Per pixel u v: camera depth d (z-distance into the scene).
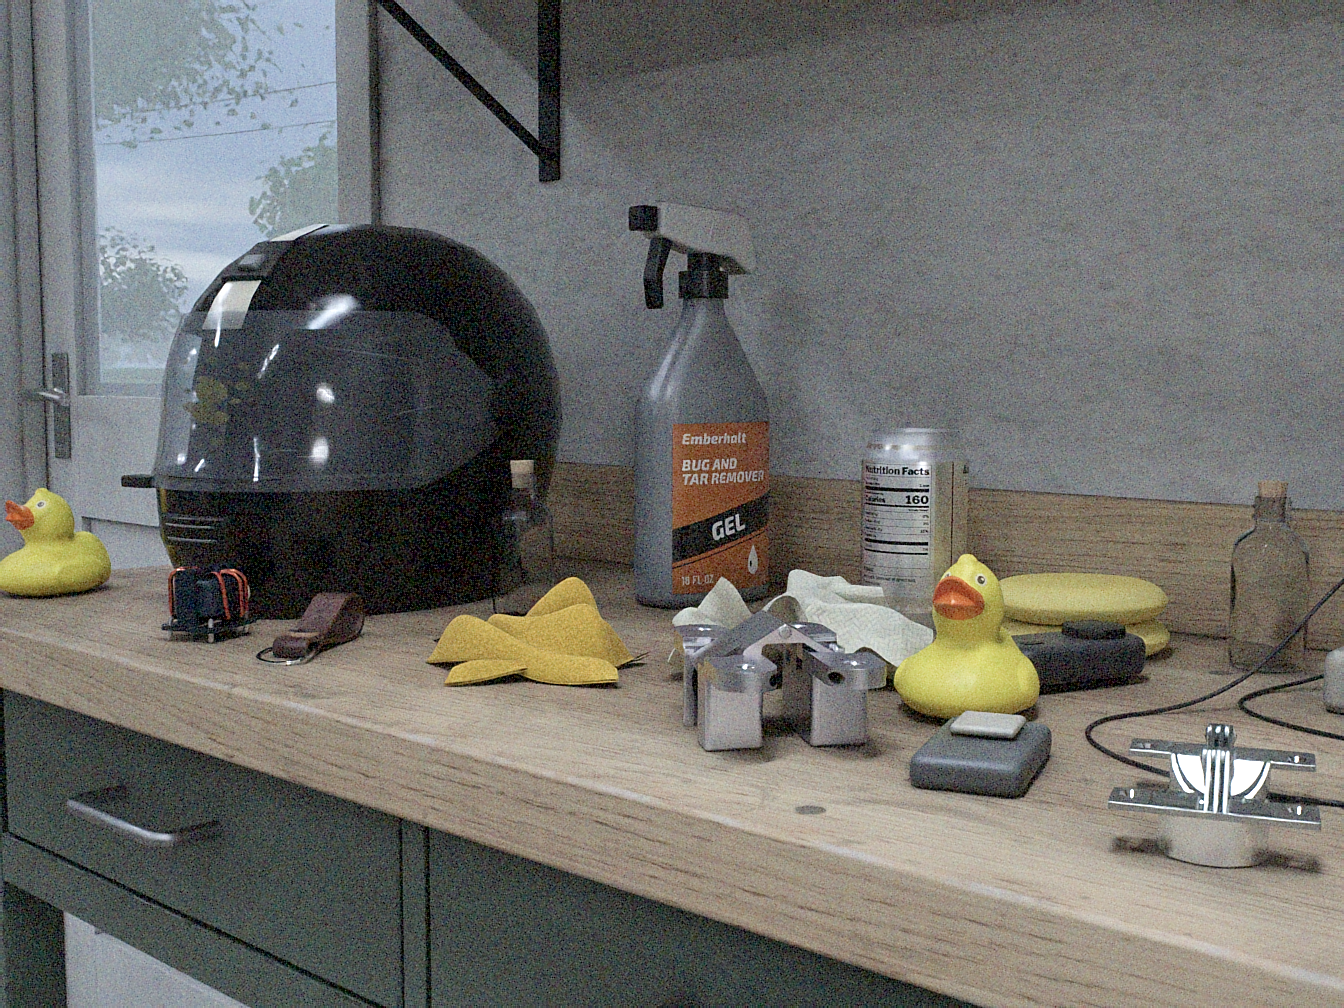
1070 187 0.983
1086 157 0.974
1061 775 0.608
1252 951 0.425
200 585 0.895
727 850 0.550
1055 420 1.001
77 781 1.004
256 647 0.882
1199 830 0.497
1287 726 0.689
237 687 0.773
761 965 0.609
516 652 0.789
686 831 0.563
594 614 0.795
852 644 0.760
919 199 1.061
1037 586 0.845
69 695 0.894
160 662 0.837
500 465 1.034
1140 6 0.943
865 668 0.619
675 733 0.677
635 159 1.241
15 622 0.966
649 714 0.714
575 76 1.282
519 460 0.988
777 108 1.140
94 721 0.982
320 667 0.824
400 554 0.989
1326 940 0.433
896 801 0.571
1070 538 0.980
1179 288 0.938
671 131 1.213
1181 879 0.485
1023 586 0.850
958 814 0.555
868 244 1.092
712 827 0.554
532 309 1.109
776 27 1.135
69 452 2.168
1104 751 0.642
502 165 1.351
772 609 0.750
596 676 0.771
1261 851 0.498
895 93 1.068
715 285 1.027
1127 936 0.446
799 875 0.528
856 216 1.098
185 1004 2.051
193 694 0.798
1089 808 0.563
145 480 0.994
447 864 0.742
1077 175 0.979
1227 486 0.926
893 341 1.083
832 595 0.822
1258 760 0.561
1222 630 0.915
